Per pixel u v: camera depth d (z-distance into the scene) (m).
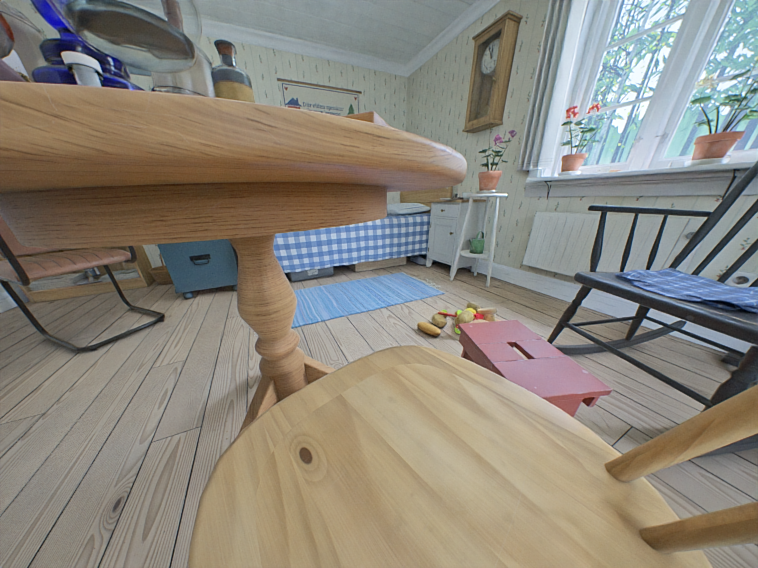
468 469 0.219
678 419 0.709
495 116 1.665
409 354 0.388
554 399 0.521
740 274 0.916
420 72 2.335
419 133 2.550
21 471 0.610
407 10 1.692
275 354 0.528
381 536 0.175
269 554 0.166
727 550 0.437
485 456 0.229
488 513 0.186
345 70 2.261
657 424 0.697
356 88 2.365
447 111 2.142
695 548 0.144
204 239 0.204
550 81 1.305
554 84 1.320
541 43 1.285
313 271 2.147
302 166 0.125
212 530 0.179
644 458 0.187
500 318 1.365
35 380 0.949
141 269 2.024
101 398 0.854
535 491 0.199
